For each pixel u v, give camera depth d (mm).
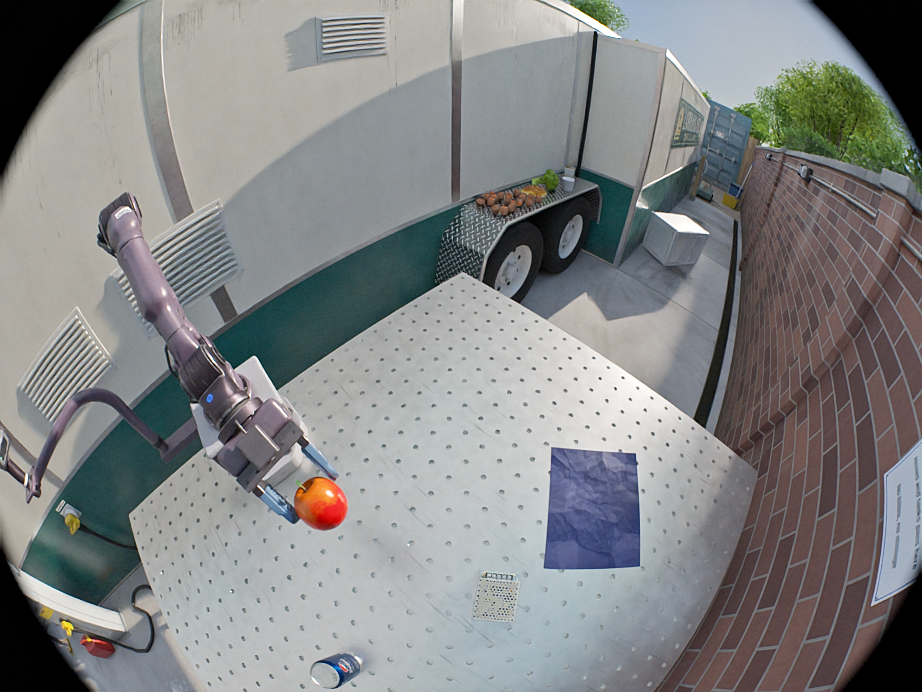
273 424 296
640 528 583
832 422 484
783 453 715
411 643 446
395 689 366
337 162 1006
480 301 1040
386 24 693
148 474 891
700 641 471
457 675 396
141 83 258
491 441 731
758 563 504
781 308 1286
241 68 495
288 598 467
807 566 301
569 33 1253
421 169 1320
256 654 360
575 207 2097
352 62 748
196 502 565
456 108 1212
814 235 939
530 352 905
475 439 734
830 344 586
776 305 1392
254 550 522
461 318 987
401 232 1468
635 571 520
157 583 388
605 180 2251
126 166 398
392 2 623
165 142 468
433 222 1585
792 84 2440
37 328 287
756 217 2935
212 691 244
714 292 2606
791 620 230
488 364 875
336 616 460
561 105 1702
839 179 577
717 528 552
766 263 1914
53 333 362
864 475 253
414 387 823
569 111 1803
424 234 1589
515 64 1226
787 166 1634
